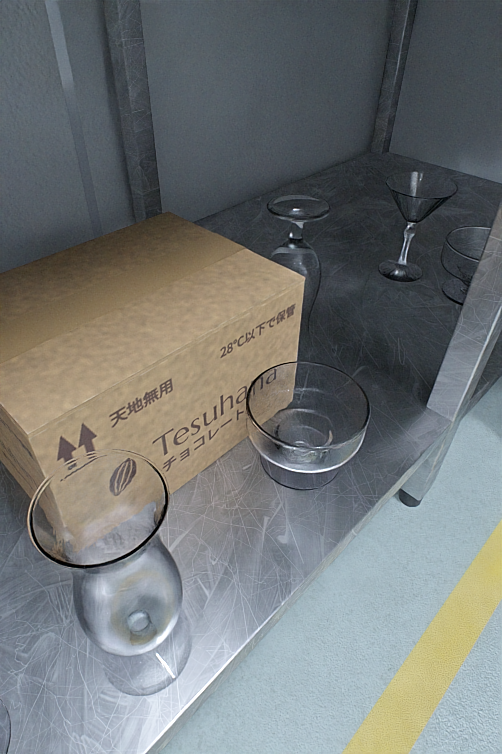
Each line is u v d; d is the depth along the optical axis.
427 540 0.698
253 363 0.506
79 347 0.410
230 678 0.566
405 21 1.126
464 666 0.578
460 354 0.545
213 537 0.479
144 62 0.732
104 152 0.823
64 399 0.364
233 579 0.448
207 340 0.432
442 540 0.698
